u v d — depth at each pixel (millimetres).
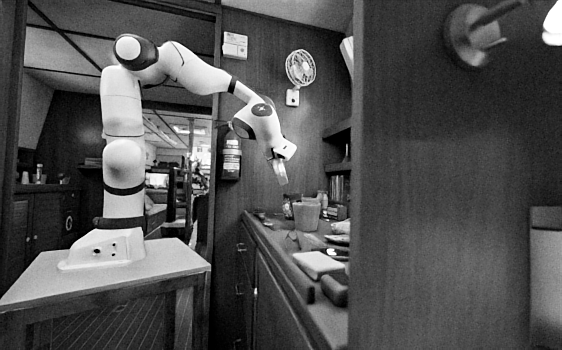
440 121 262
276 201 1381
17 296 515
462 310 264
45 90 2501
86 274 644
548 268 284
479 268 273
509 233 289
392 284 239
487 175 281
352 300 237
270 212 1370
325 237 694
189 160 3672
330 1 1267
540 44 315
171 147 6810
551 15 193
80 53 1844
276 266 488
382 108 241
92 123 2725
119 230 741
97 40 1678
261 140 808
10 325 493
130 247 746
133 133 811
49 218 2191
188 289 2135
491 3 291
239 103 1335
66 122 2655
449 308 259
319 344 273
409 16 254
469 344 266
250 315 796
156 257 804
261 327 638
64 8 1372
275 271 493
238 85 851
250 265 841
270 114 747
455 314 261
